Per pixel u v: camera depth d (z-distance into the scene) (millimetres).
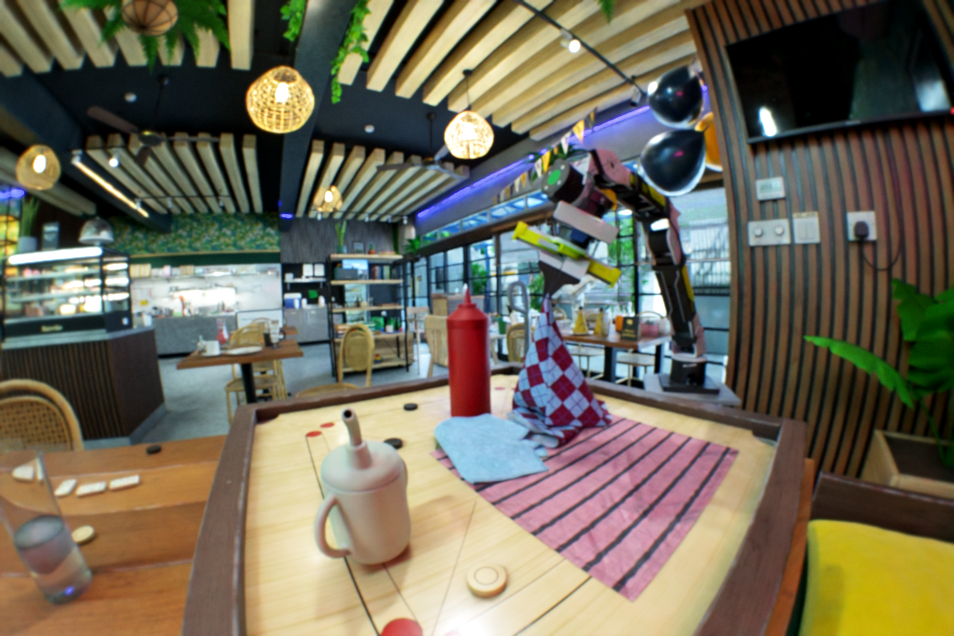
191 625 111
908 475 315
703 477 305
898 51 275
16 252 1865
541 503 304
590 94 2446
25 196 1851
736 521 221
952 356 245
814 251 690
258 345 1781
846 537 302
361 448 210
